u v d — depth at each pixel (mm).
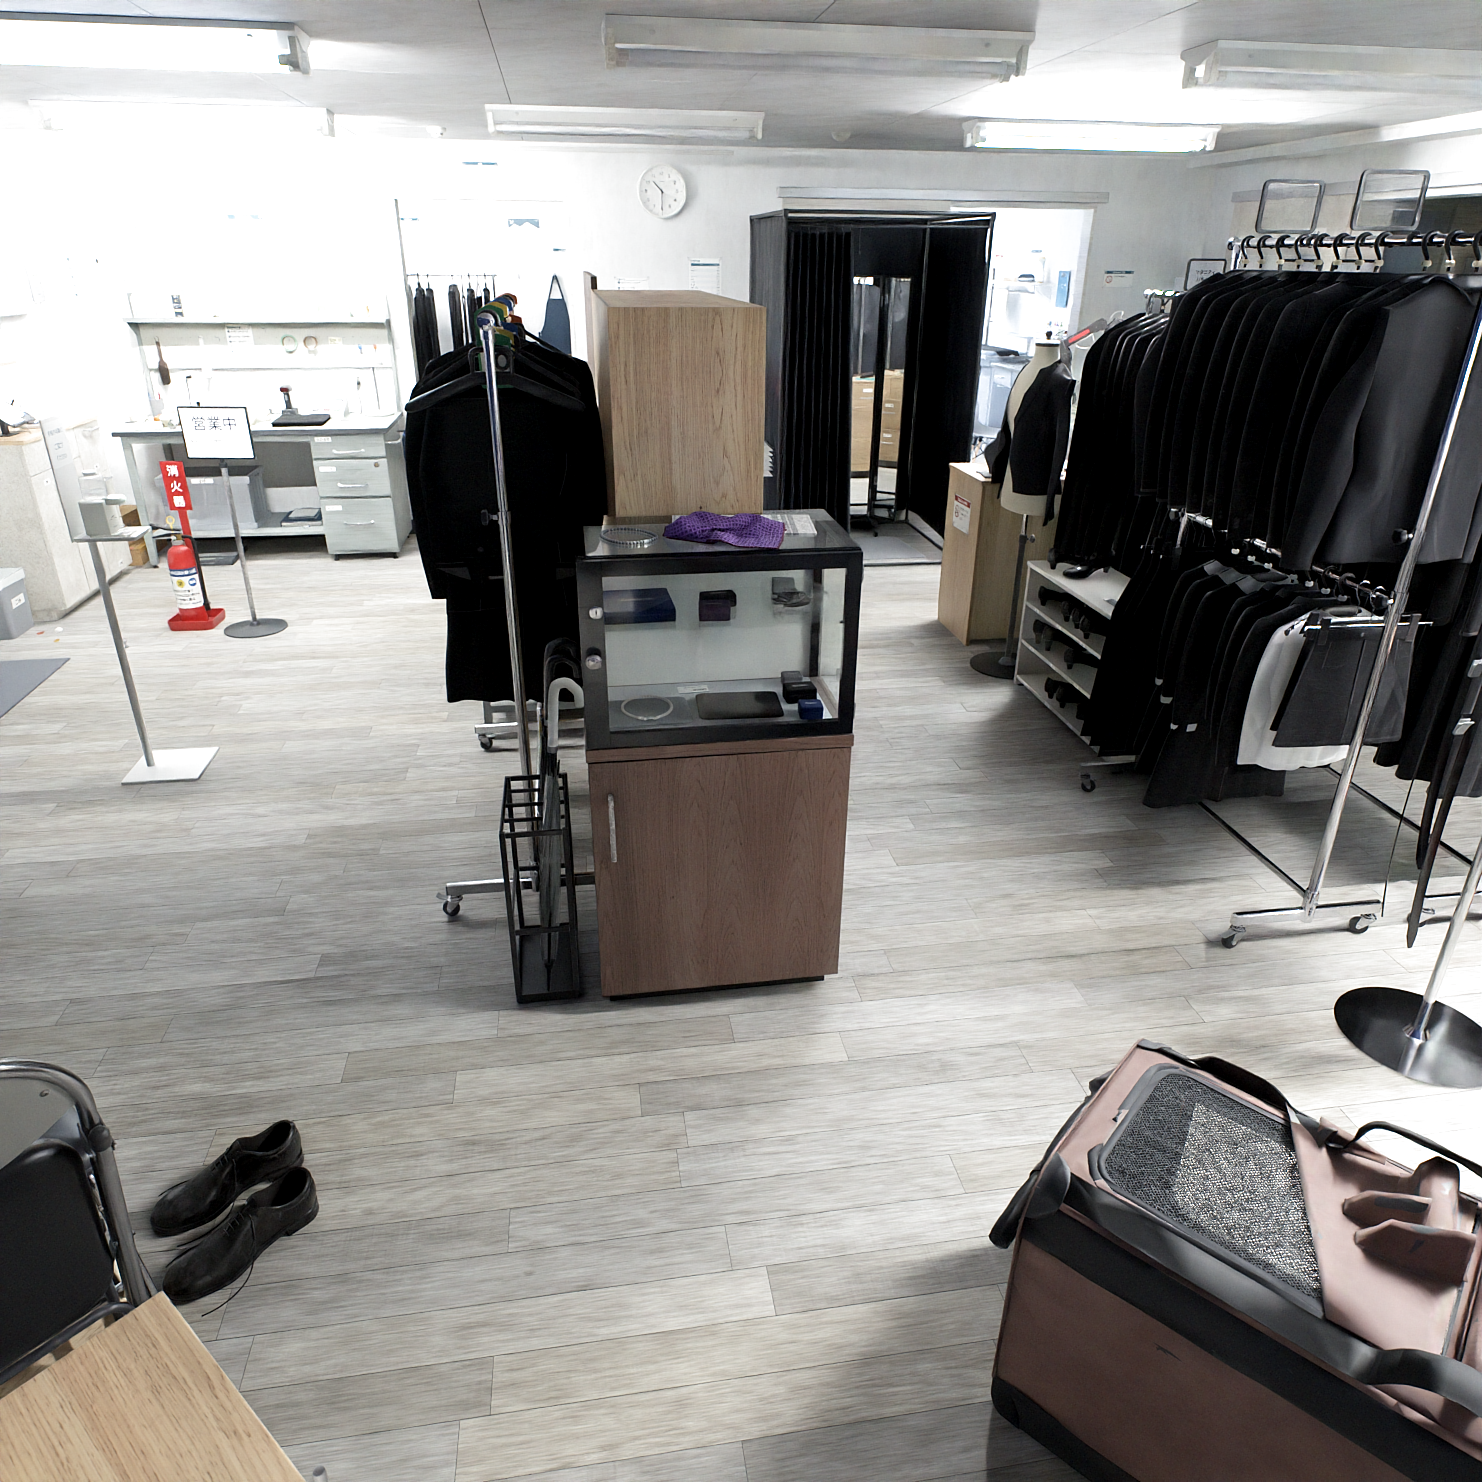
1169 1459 1523
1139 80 3973
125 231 6184
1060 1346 1603
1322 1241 1460
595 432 3014
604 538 2265
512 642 2709
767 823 2479
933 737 4204
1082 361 7413
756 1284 1963
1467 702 2191
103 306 6329
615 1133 2297
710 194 6589
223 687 4632
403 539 6737
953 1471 1663
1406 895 3182
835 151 6594
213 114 4860
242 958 2857
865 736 4208
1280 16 2911
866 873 3273
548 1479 1648
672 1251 2026
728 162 6528
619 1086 2427
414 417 2900
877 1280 1972
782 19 2996
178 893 3144
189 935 2951
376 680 4721
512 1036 2580
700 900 2543
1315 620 2653
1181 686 3117
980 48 3163
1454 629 2858
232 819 3556
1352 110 4722
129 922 3006
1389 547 2509
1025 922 3038
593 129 4852
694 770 2388
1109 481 4546
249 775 3855
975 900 3140
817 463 6163
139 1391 1052
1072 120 5135
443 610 5653
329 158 6189
